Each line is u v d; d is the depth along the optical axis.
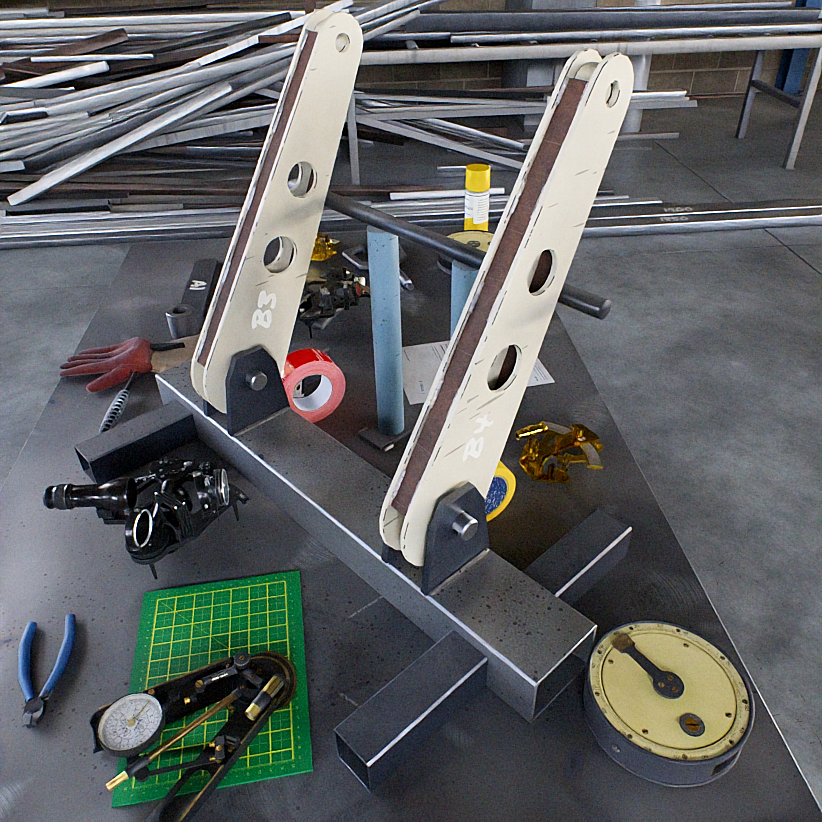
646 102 4.487
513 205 0.801
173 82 4.263
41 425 1.362
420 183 4.603
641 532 1.115
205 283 1.809
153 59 4.574
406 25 4.164
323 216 4.096
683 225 3.901
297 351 1.308
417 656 0.944
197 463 1.179
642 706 0.830
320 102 1.067
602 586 1.032
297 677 0.919
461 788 0.807
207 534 1.127
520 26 4.233
